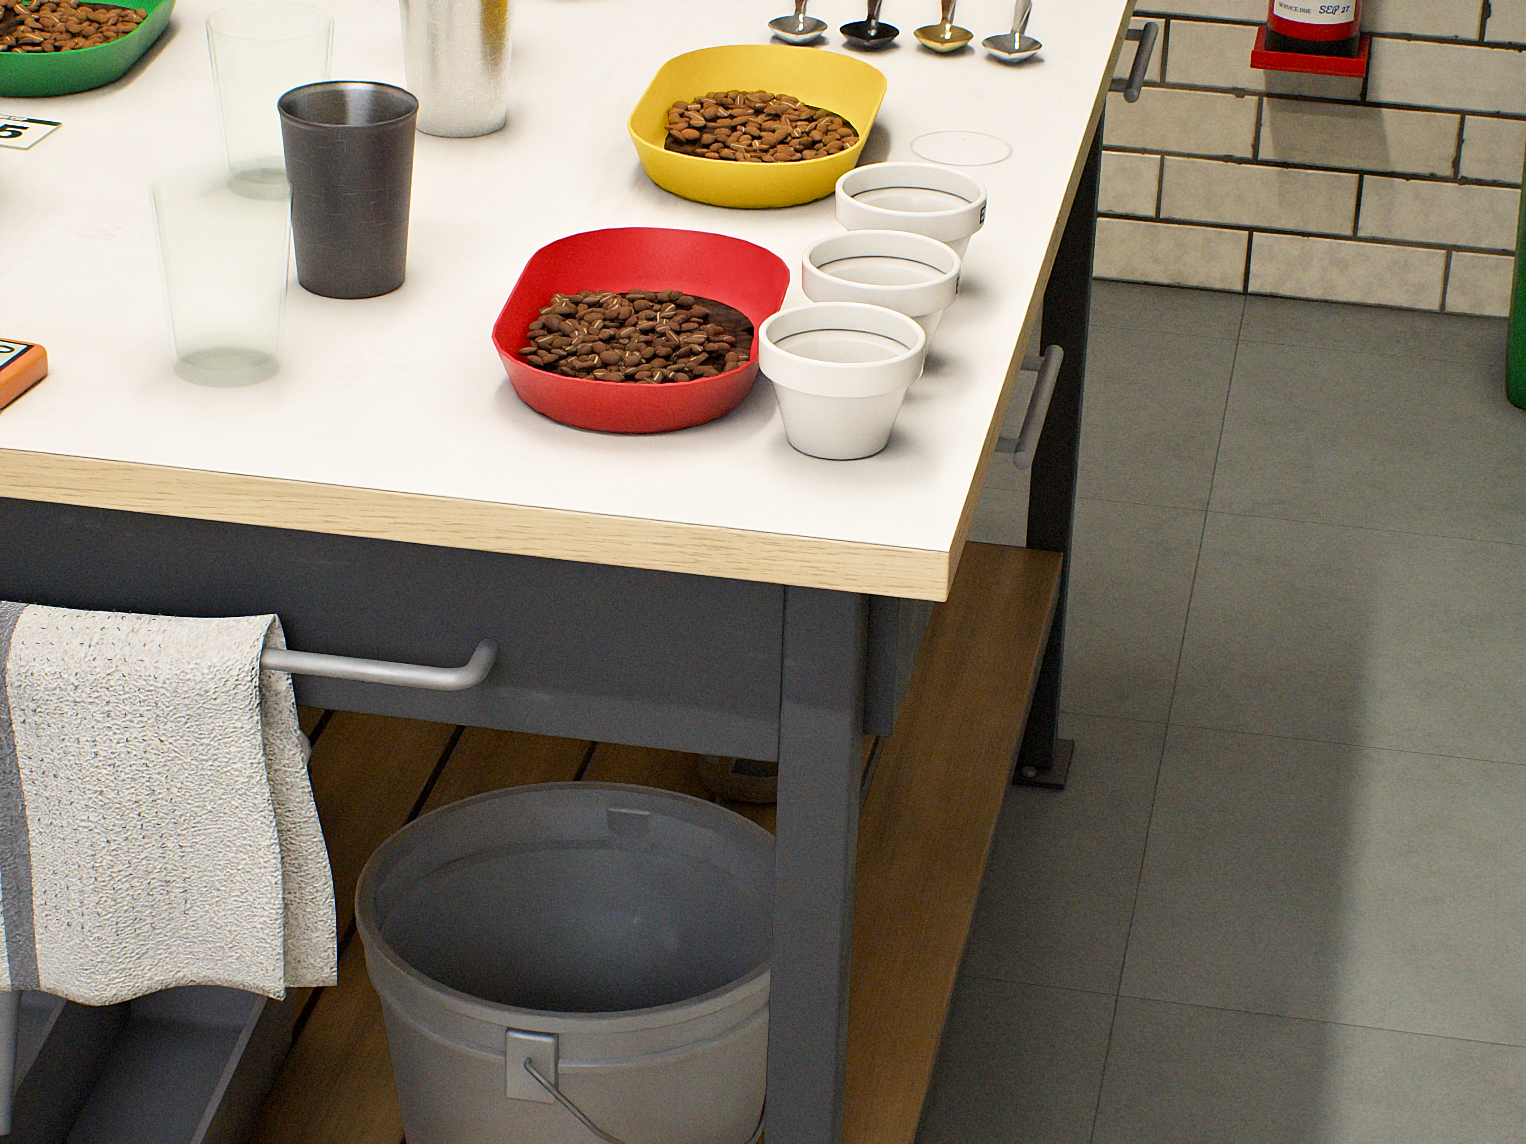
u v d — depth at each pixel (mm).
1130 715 3644
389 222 2116
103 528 1998
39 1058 2452
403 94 2133
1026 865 3380
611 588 1957
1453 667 3759
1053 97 2490
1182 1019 3159
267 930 2019
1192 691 3694
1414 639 3812
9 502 2001
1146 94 4558
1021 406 4313
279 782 2020
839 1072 2071
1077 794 3500
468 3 2332
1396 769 3564
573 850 2522
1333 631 3822
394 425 1975
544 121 2414
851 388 1915
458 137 2379
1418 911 3330
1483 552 4002
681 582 1948
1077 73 2537
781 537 1875
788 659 1950
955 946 2802
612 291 2144
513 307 2047
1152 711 3653
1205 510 4075
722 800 2988
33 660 1969
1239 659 3759
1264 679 3722
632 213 2270
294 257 2186
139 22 2516
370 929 2338
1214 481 4144
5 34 2525
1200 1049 3118
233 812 1993
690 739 1988
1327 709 3669
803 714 1963
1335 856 3413
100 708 1970
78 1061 2546
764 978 2307
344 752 3038
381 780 2999
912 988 2747
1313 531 4036
